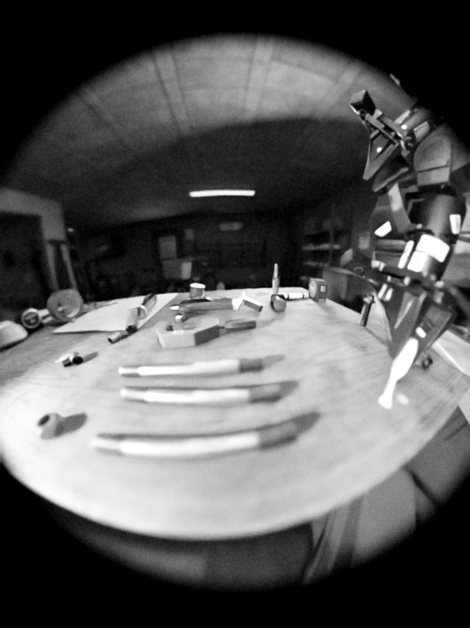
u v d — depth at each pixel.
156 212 2.746
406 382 0.108
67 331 0.235
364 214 1.454
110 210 1.996
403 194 0.102
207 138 0.910
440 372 0.102
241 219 3.726
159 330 0.208
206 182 1.810
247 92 0.456
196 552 0.175
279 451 0.078
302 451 0.076
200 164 1.334
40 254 1.199
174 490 0.052
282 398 0.124
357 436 0.076
